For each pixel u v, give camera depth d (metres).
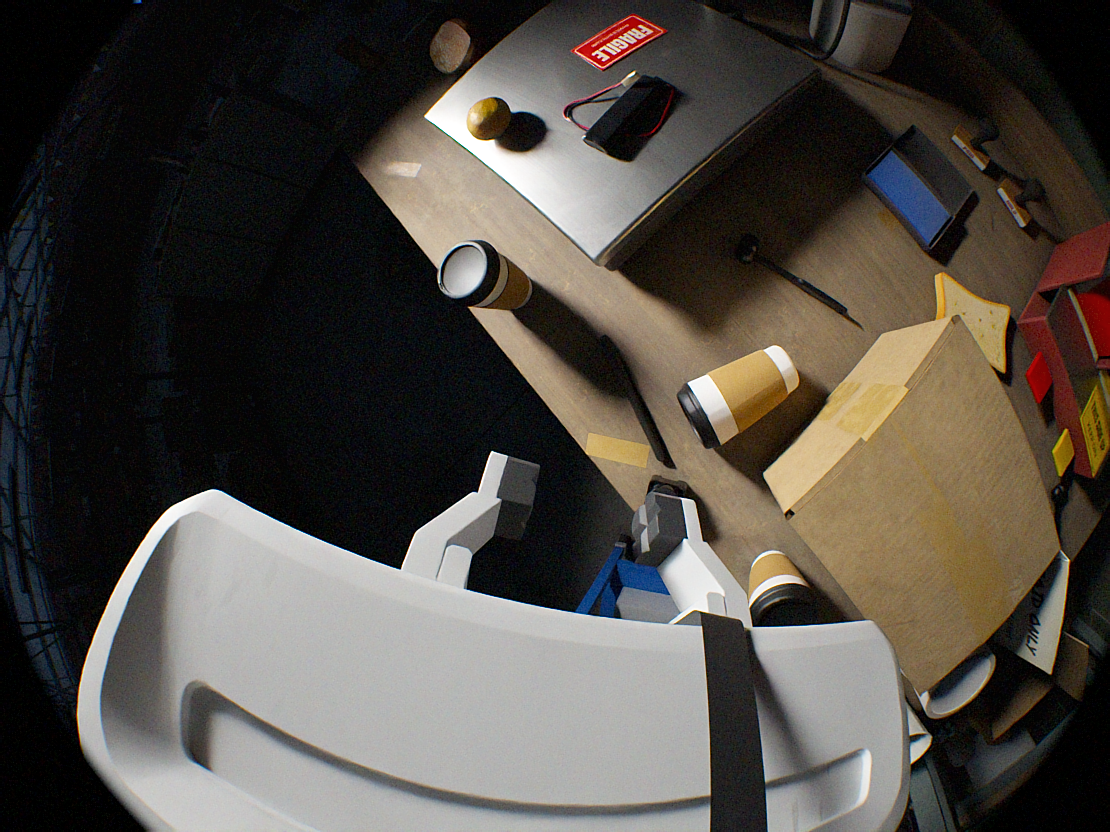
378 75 0.500
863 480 0.193
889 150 0.242
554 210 0.317
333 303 1.770
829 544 0.203
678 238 0.354
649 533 0.103
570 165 0.308
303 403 1.940
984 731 0.230
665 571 0.105
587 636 0.062
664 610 0.949
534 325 0.418
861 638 0.070
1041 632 0.118
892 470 0.184
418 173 0.466
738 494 0.354
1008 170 0.164
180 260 1.285
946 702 0.165
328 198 1.779
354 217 1.685
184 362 1.843
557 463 1.364
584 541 1.353
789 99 0.234
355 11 0.610
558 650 0.059
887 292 0.278
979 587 0.148
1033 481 0.126
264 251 1.792
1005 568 0.136
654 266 0.366
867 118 0.248
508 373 1.405
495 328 0.436
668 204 0.298
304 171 1.581
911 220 0.243
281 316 2.008
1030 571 0.121
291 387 1.989
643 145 0.282
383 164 0.493
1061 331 0.134
